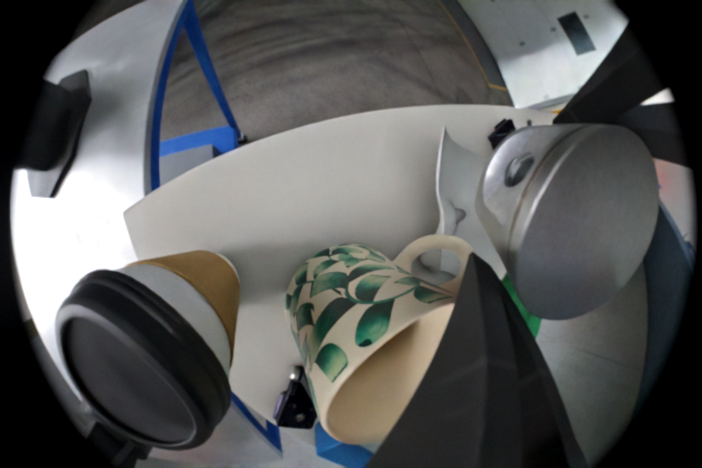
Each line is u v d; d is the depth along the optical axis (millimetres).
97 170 92
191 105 718
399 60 1192
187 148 592
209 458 136
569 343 282
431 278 188
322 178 139
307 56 937
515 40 1342
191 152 530
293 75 924
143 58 93
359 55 1066
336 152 141
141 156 122
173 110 674
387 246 164
